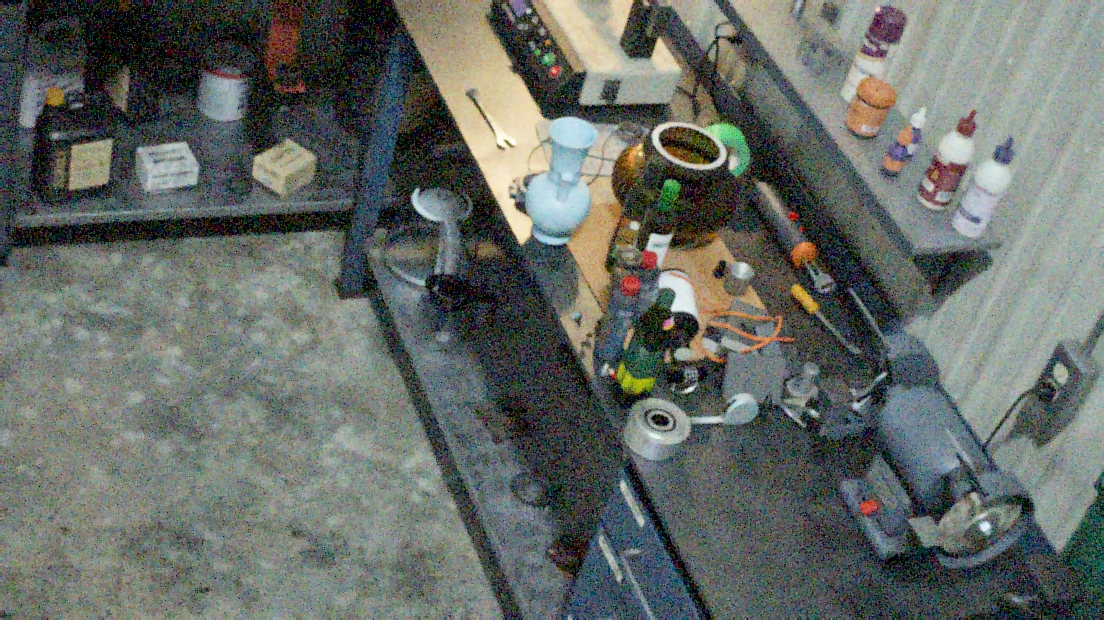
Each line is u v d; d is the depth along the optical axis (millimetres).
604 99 3792
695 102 3925
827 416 3010
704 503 2979
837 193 3613
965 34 3189
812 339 3390
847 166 3152
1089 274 2939
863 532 3018
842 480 3106
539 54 3815
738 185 3726
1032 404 3100
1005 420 2967
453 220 4214
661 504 2953
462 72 3797
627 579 3103
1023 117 3065
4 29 3732
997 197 2997
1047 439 3068
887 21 3178
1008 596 2365
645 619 3046
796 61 3377
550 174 3324
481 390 4090
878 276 3507
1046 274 3036
